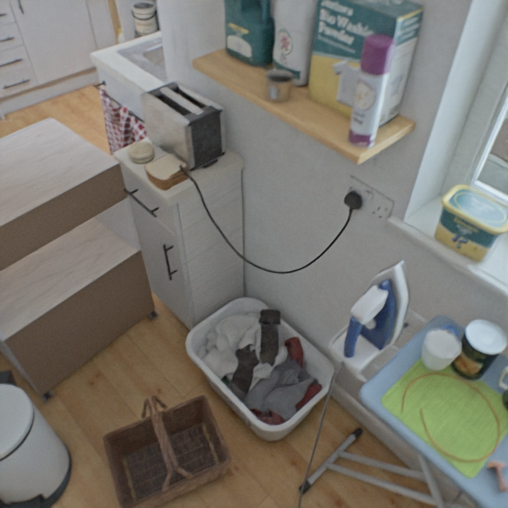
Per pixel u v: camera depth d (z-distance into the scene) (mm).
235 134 1616
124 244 1982
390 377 1117
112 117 2113
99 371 2102
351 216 1392
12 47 3181
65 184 1560
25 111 3478
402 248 1304
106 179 1642
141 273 2048
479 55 1004
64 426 1933
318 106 1097
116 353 2165
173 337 2231
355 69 984
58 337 1858
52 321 1789
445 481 1398
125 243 1986
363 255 1441
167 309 2337
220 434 1759
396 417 1051
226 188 1676
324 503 1771
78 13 3350
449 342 1107
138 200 1648
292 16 1047
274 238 1770
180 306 2012
